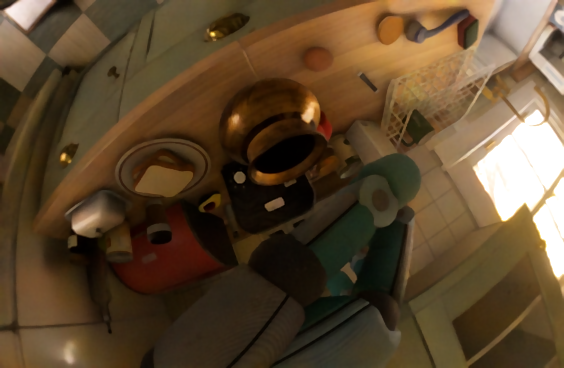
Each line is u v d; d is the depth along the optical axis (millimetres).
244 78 328
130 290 633
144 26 553
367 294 52
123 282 558
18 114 618
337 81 416
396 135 791
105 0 538
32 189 388
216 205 601
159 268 557
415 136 595
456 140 737
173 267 563
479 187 662
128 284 567
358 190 63
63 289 372
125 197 438
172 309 811
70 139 422
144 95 343
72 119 488
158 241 470
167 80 335
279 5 342
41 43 477
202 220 614
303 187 441
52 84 543
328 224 57
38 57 513
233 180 472
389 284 53
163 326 675
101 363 342
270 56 309
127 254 441
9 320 172
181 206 545
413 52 402
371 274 58
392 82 445
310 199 429
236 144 302
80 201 364
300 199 432
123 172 354
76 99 551
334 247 54
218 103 350
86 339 351
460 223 641
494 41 680
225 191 623
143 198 446
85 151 355
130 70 419
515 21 502
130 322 544
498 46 665
